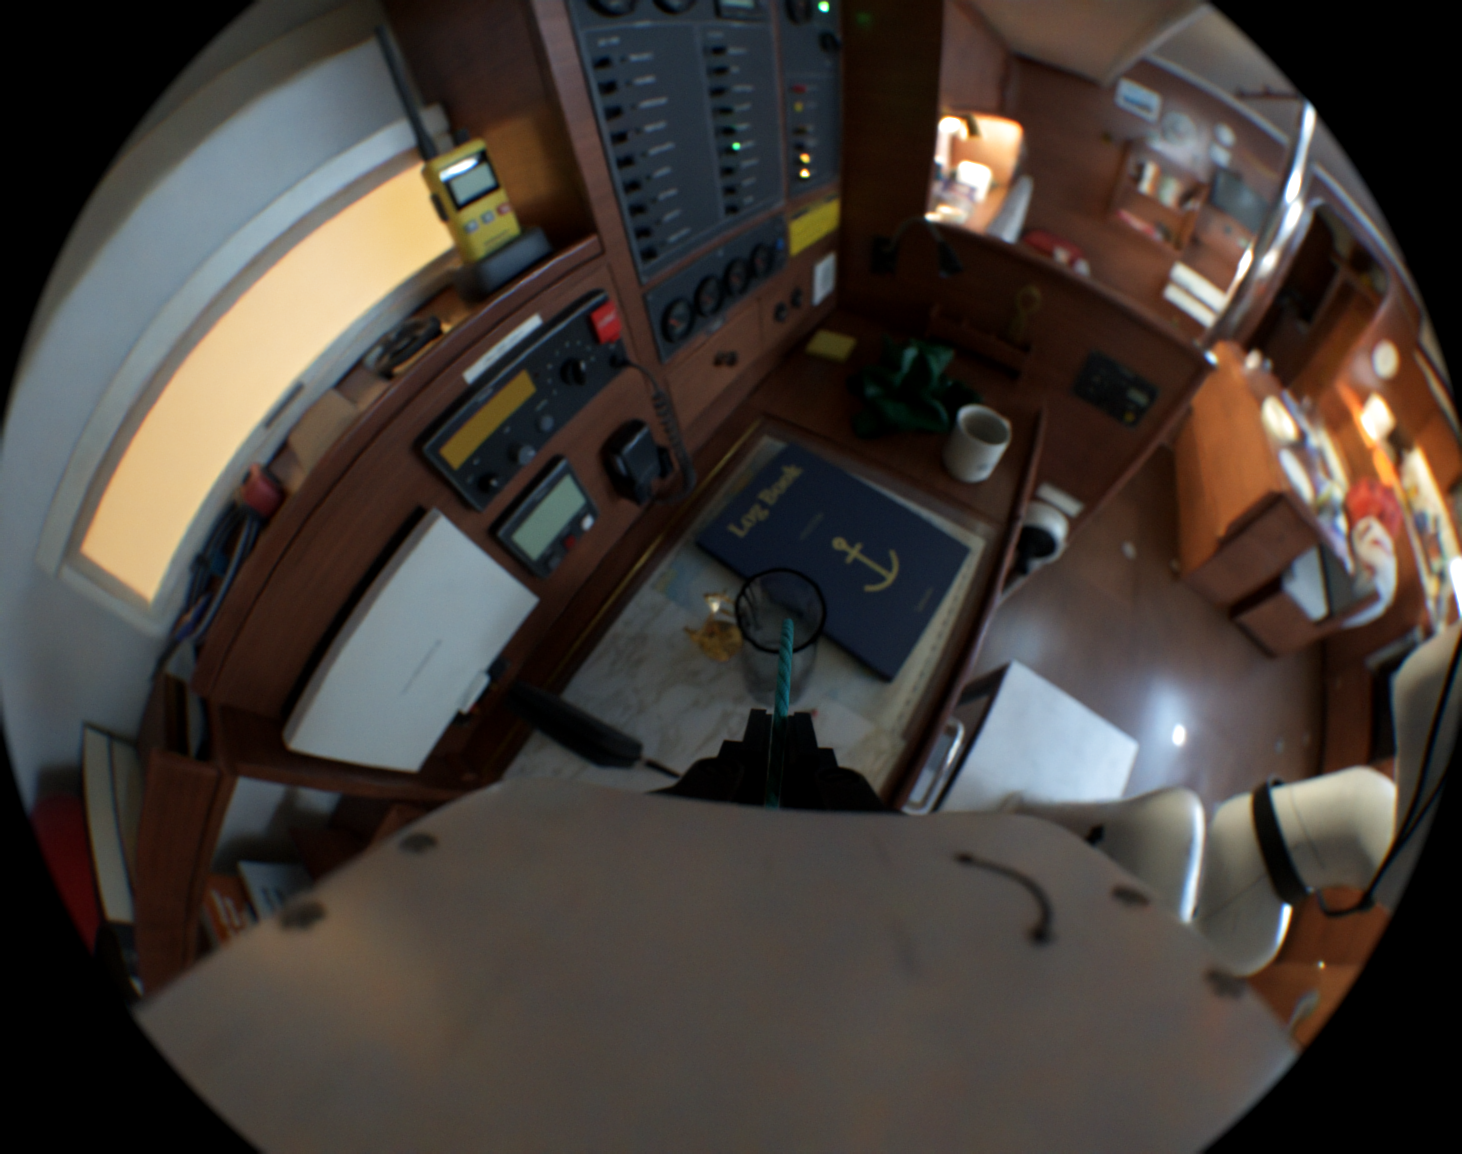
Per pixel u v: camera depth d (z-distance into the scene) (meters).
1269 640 0.932
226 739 0.154
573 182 0.260
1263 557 0.811
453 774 0.432
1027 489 0.535
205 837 0.110
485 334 0.276
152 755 0.079
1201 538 1.126
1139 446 0.586
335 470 0.219
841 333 0.766
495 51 0.140
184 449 0.173
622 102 0.219
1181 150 0.643
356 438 0.224
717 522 0.565
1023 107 1.123
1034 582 1.332
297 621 0.229
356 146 0.162
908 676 0.471
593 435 0.447
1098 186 1.245
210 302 0.133
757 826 0.052
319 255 0.214
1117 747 0.481
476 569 0.338
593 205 0.279
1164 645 1.139
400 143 0.195
